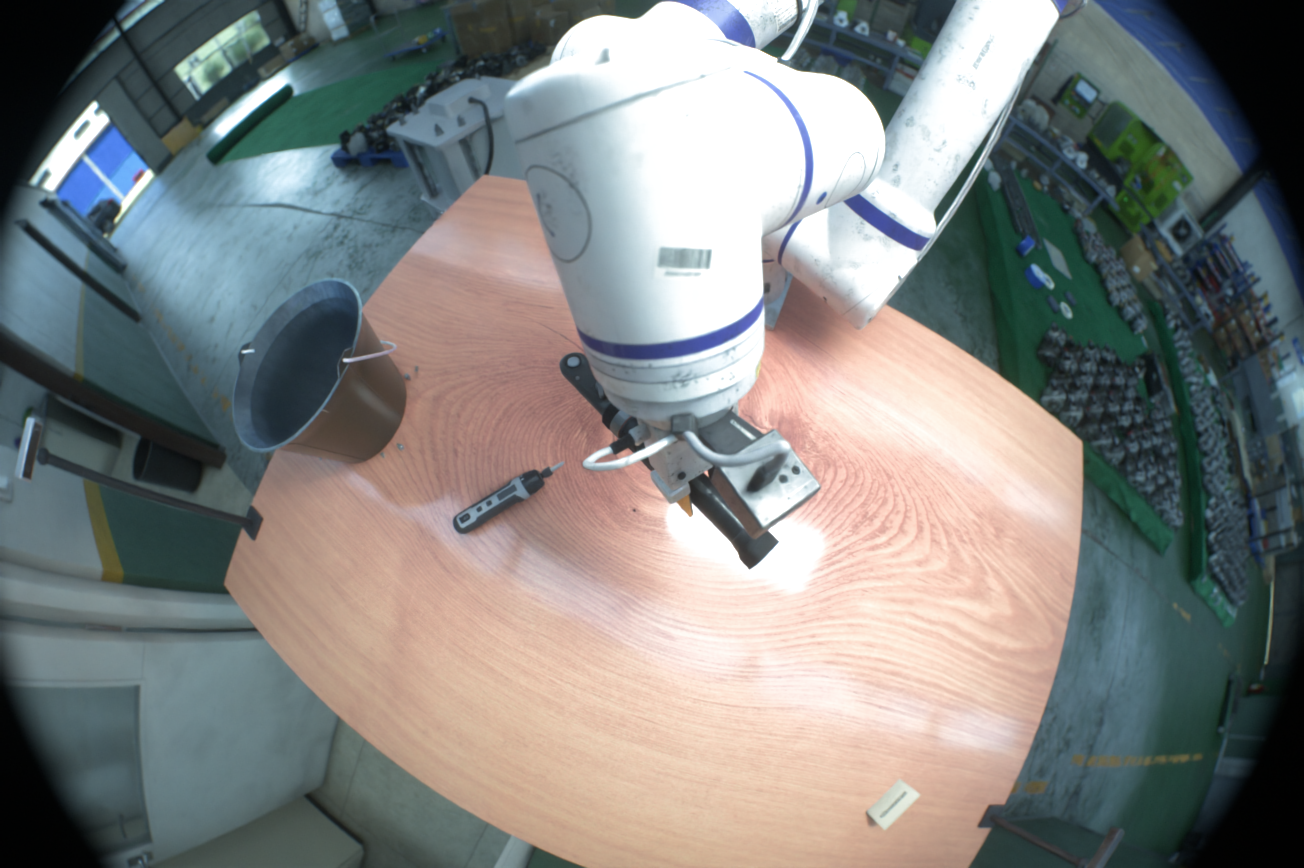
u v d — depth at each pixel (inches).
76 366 17.79
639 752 20.56
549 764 20.13
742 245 5.72
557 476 25.92
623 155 4.24
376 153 77.31
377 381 22.38
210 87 168.95
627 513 25.24
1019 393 28.51
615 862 17.65
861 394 27.94
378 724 20.17
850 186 7.42
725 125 4.26
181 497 52.78
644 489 25.71
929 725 20.21
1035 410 28.01
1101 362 55.30
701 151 4.35
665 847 18.13
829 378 28.29
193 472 52.13
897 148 13.60
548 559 24.31
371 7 212.47
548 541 24.65
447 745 20.14
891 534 24.73
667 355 6.68
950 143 11.62
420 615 22.91
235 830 18.43
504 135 40.13
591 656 22.51
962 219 78.32
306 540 24.06
